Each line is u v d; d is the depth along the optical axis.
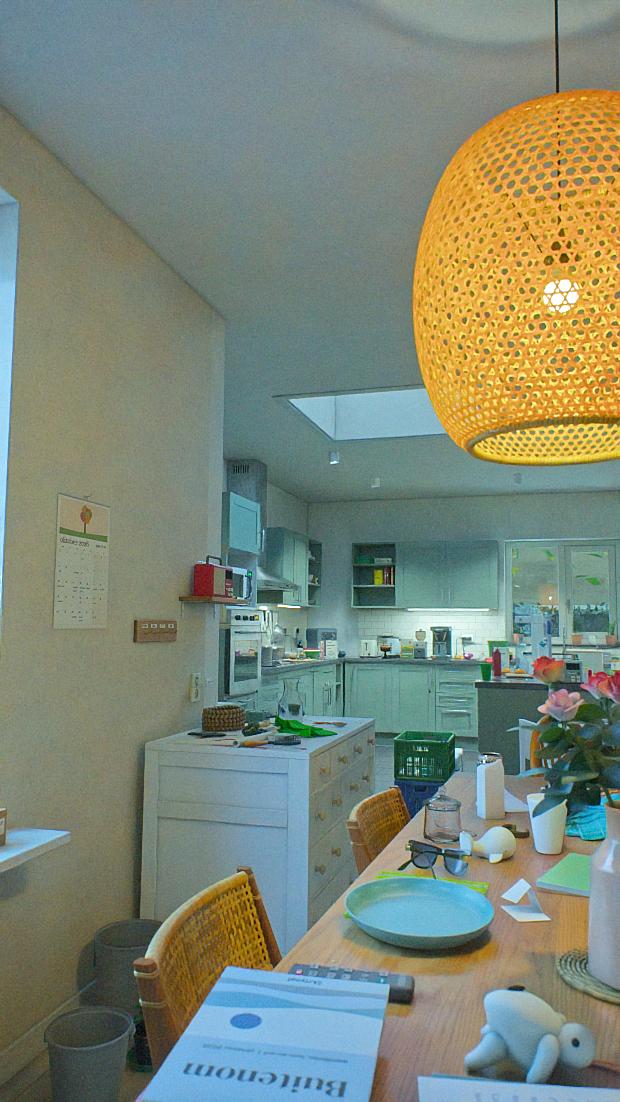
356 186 2.599
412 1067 0.870
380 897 1.367
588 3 1.835
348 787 3.223
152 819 2.786
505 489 8.254
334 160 2.456
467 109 2.210
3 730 2.170
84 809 2.538
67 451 2.481
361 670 8.266
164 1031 1.015
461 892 1.358
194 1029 0.862
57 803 2.401
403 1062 0.880
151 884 2.765
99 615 2.634
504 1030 0.860
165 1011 1.024
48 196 2.411
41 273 2.370
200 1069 0.786
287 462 6.998
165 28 1.923
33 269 2.333
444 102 2.181
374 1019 0.889
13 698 2.212
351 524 9.056
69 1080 1.939
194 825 2.750
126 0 1.839
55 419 2.424
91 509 2.599
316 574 8.673
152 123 2.285
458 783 2.447
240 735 2.992
